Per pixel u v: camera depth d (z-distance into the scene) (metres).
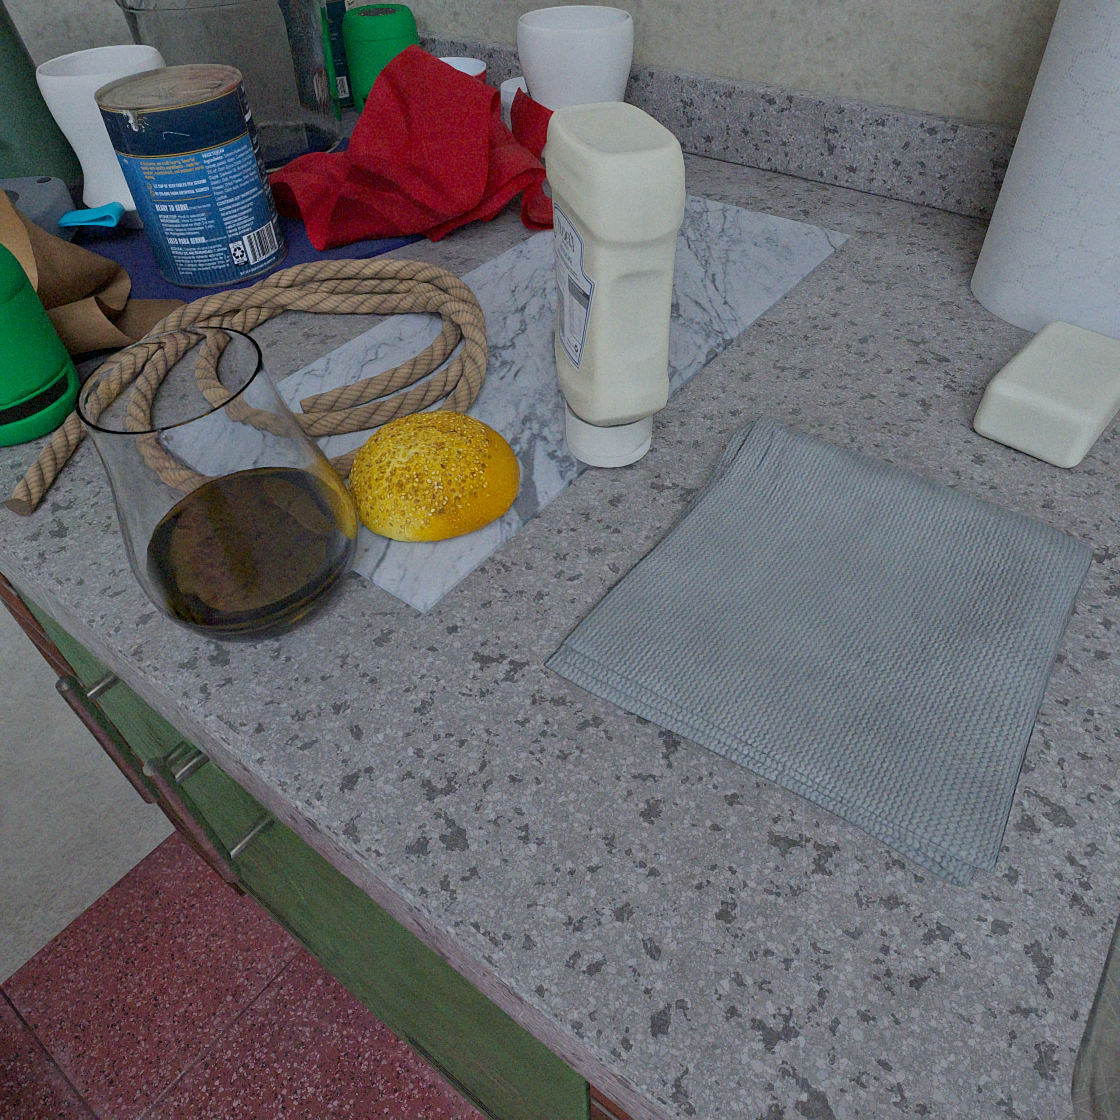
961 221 0.578
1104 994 0.218
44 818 1.029
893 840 0.253
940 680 0.291
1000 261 0.468
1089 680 0.295
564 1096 0.479
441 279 0.488
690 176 0.653
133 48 0.578
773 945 0.234
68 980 1.083
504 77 0.755
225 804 0.646
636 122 0.303
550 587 0.337
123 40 0.735
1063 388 0.371
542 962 0.233
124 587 0.346
